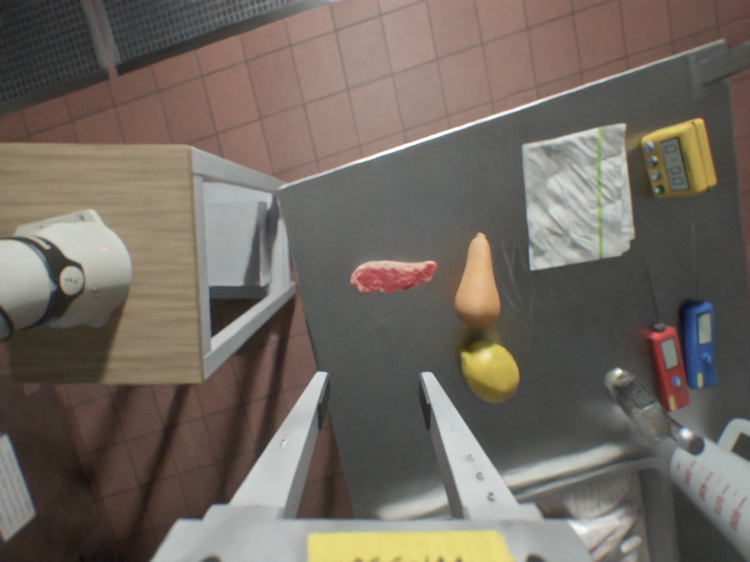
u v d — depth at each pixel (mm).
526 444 560
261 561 75
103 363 635
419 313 533
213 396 1490
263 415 1502
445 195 513
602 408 554
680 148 444
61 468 1418
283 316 1453
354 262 523
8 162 592
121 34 1320
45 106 1348
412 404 550
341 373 543
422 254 523
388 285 516
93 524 1501
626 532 555
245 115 1358
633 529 573
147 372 637
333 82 1348
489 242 522
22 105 1344
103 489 1535
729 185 515
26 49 1323
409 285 517
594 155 504
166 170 596
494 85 1354
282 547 78
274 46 1330
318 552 76
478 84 1353
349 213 515
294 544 78
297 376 1483
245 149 1373
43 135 1360
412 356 541
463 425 148
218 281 1180
